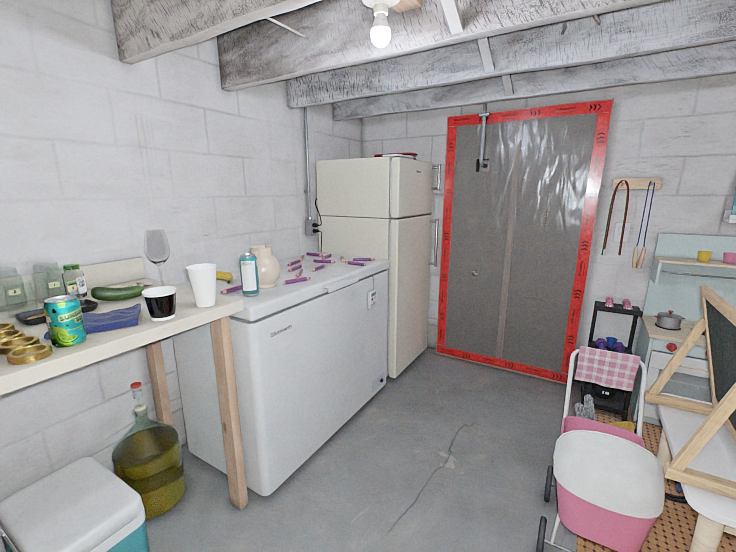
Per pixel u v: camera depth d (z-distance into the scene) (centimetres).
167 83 151.4
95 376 141.7
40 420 128.3
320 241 241.2
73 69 124.1
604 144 195.9
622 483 99.1
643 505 97.0
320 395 166.0
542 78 181.0
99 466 120.0
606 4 94.4
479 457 170.2
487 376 244.0
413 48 122.9
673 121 187.0
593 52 133.1
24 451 125.5
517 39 144.5
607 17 129.1
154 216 153.6
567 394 144.9
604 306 203.1
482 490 151.5
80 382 137.5
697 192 187.9
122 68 136.6
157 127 150.2
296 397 151.0
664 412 122.2
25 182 117.1
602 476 101.4
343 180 221.7
